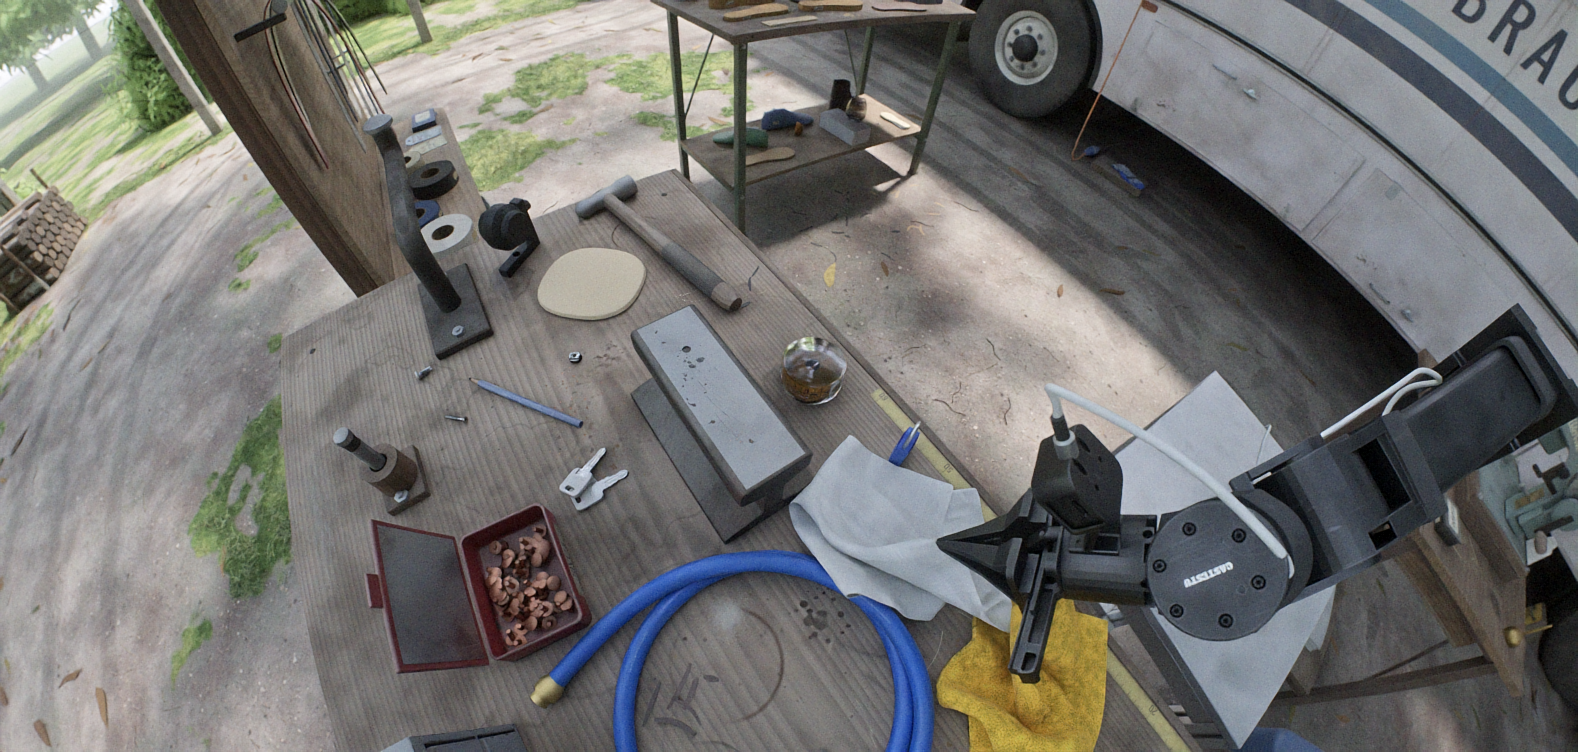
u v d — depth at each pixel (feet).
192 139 8.372
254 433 4.104
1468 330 3.462
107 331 4.723
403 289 1.766
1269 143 5.093
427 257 1.457
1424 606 3.577
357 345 1.600
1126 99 6.662
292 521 1.215
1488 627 1.295
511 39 10.275
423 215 2.921
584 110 7.913
